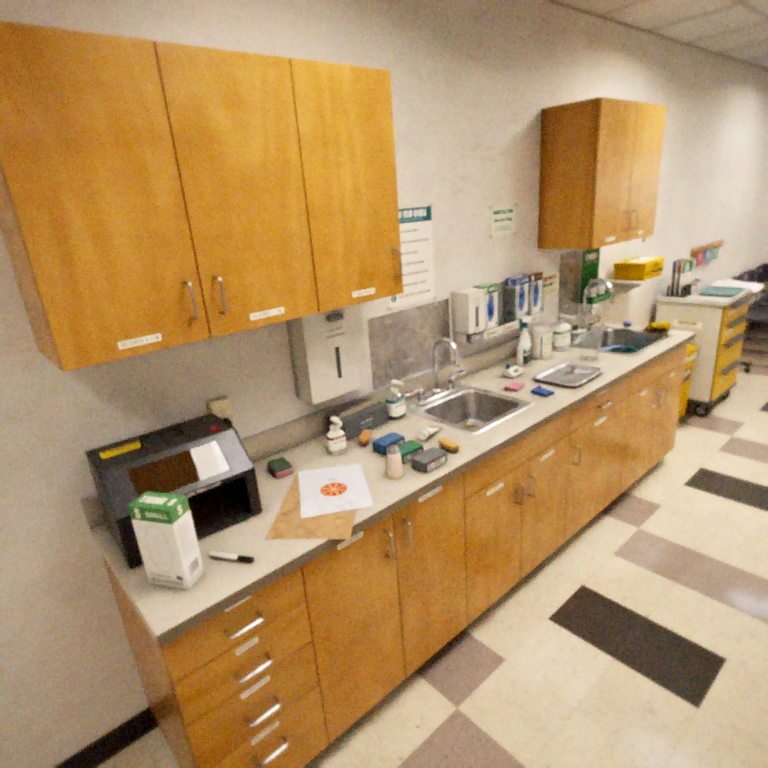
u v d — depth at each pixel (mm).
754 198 5333
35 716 1663
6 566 1520
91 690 1767
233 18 1621
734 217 5052
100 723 1813
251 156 1413
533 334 2882
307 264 1600
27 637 1598
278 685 1526
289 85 1443
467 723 1873
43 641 1631
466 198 2489
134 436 1686
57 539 1596
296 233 1553
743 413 4105
